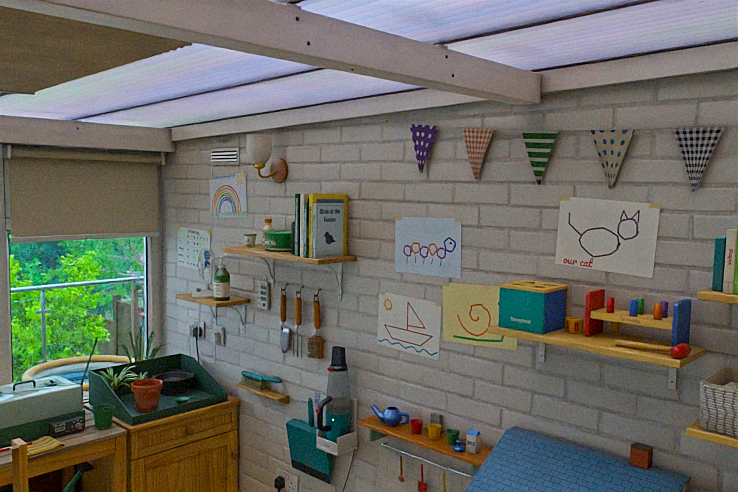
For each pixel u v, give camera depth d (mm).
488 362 2295
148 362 3366
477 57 1815
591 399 2049
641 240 1918
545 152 2089
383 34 1538
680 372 1866
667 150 1860
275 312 3065
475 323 2320
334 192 2759
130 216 3480
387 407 2622
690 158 1807
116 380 3064
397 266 2547
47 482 3198
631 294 1949
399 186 2524
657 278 1896
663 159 1870
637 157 1918
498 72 1895
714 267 1623
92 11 1052
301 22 1359
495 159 2236
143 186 3522
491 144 2242
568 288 2082
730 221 1761
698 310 1826
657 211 1884
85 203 3304
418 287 2485
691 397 1850
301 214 2597
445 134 2366
